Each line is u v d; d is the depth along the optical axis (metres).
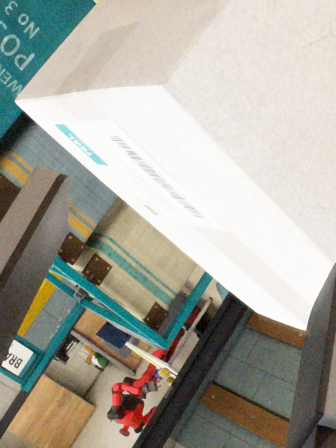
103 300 1.890
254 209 0.358
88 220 1.882
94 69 0.357
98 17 0.432
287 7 0.336
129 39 0.352
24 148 1.714
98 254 1.922
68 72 0.388
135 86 0.308
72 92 0.359
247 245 0.420
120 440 7.441
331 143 0.361
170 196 0.417
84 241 1.881
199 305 7.004
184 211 0.429
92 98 0.347
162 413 3.963
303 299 0.460
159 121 0.325
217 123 0.313
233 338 4.198
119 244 1.964
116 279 1.976
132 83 0.311
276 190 0.338
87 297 2.427
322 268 0.383
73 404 7.724
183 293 5.143
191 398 3.990
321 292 0.152
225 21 0.312
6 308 0.120
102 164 0.440
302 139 0.347
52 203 0.131
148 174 0.403
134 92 0.312
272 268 0.434
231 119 0.318
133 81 0.311
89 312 7.475
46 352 2.330
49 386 7.467
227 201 0.369
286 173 0.342
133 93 0.313
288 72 0.339
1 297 0.115
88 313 7.466
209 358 4.060
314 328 0.146
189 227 0.456
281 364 3.942
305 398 0.131
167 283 2.115
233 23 0.315
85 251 1.961
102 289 2.369
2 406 3.119
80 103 0.363
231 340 4.188
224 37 0.312
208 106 0.309
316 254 0.369
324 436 0.120
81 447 7.663
